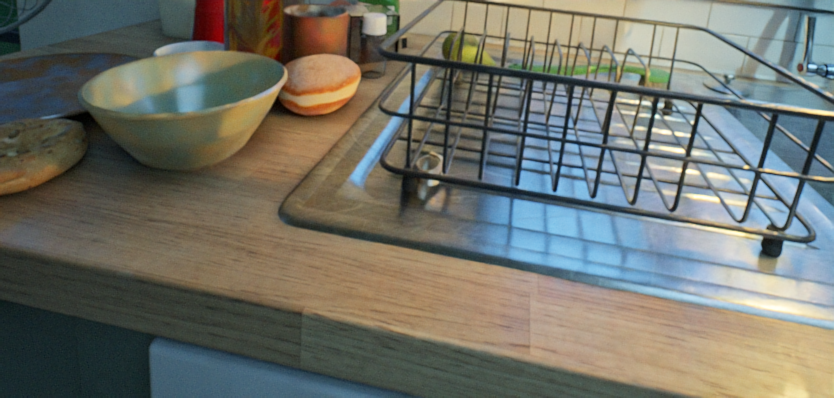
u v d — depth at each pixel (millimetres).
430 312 245
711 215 366
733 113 646
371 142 418
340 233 297
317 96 440
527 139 468
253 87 434
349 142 412
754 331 253
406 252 287
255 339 245
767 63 408
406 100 523
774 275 296
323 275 263
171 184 332
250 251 275
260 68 438
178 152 331
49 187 315
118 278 251
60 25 971
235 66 444
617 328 247
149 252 267
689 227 346
